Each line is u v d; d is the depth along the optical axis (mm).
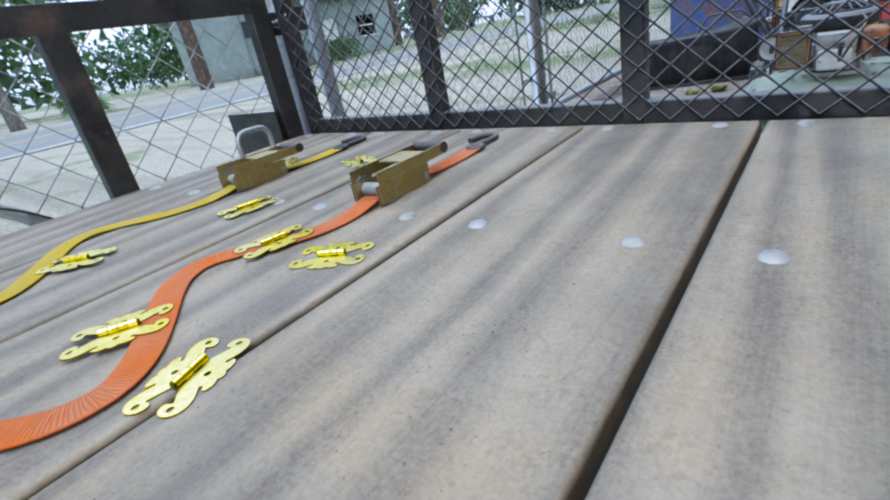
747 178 395
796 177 380
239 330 310
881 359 198
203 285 386
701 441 177
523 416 203
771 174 394
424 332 272
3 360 328
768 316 234
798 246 287
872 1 457
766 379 199
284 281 367
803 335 218
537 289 294
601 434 195
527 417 202
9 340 355
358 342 275
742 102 556
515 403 211
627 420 192
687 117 596
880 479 153
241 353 291
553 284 296
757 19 2622
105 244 536
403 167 502
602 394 207
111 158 758
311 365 262
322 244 423
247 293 359
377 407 223
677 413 191
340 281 351
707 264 286
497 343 252
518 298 288
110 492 204
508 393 217
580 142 585
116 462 220
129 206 687
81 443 236
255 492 191
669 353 223
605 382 213
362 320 296
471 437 198
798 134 473
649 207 376
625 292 274
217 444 219
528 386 219
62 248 540
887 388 184
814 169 388
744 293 254
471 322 274
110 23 739
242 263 415
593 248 330
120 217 637
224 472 203
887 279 245
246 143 1081
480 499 171
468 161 594
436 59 784
